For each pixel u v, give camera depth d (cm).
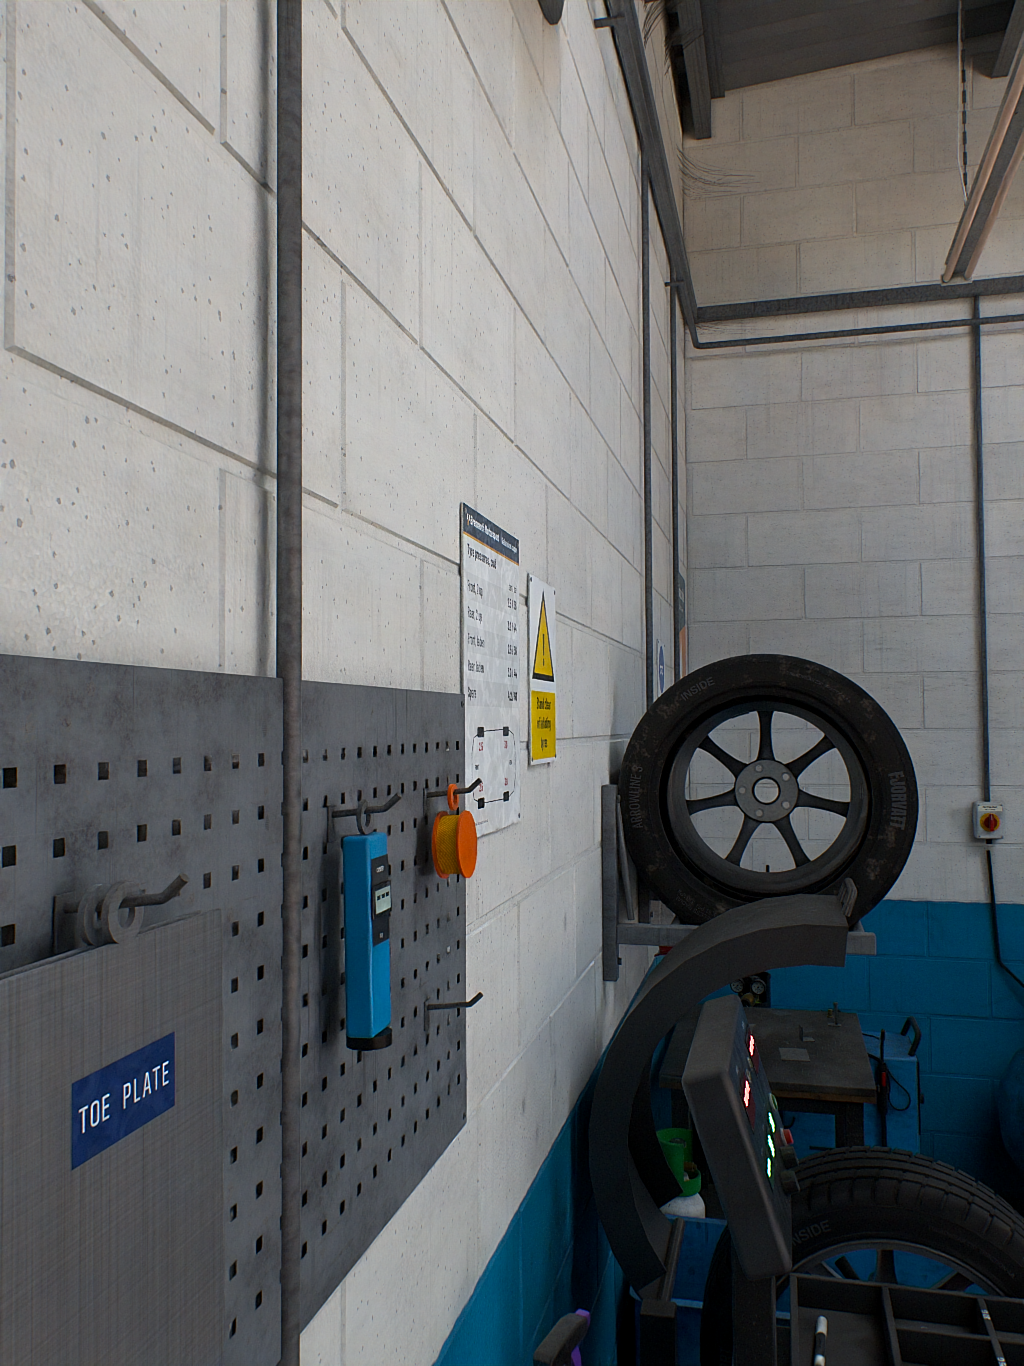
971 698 436.7
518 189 171.4
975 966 432.9
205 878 75.9
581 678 218.5
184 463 74.0
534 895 174.6
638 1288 194.8
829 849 272.1
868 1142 388.3
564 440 205.1
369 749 100.5
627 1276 195.4
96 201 64.9
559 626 197.8
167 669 67.7
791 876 268.4
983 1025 431.5
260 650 84.4
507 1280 154.5
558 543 198.1
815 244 457.5
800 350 457.8
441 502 130.0
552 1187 184.6
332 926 91.7
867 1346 173.1
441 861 112.5
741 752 457.4
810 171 459.1
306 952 91.6
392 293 114.5
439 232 130.9
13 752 54.1
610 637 256.2
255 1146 78.0
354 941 88.4
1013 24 409.2
